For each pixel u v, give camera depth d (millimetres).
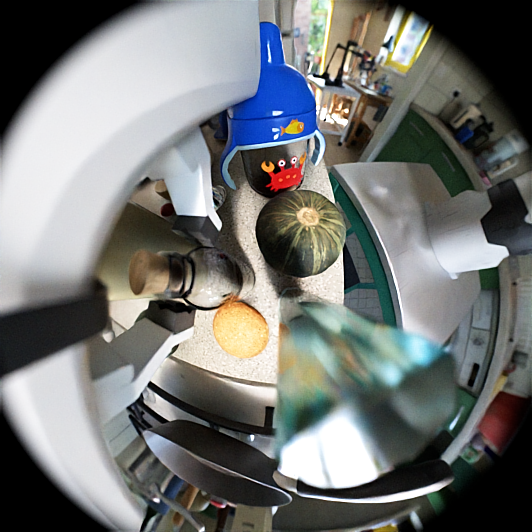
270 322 116
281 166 78
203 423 118
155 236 63
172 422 69
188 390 127
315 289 113
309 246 60
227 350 112
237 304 117
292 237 61
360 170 135
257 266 123
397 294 115
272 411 103
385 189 126
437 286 97
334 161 1043
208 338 123
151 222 60
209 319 125
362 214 139
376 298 865
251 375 112
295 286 116
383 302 148
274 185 100
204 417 81
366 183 132
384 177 128
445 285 92
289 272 73
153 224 62
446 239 76
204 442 52
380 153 593
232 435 97
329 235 59
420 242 110
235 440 67
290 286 116
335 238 61
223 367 117
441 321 88
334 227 59
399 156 426
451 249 71
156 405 134
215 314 120
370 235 143
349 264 642
